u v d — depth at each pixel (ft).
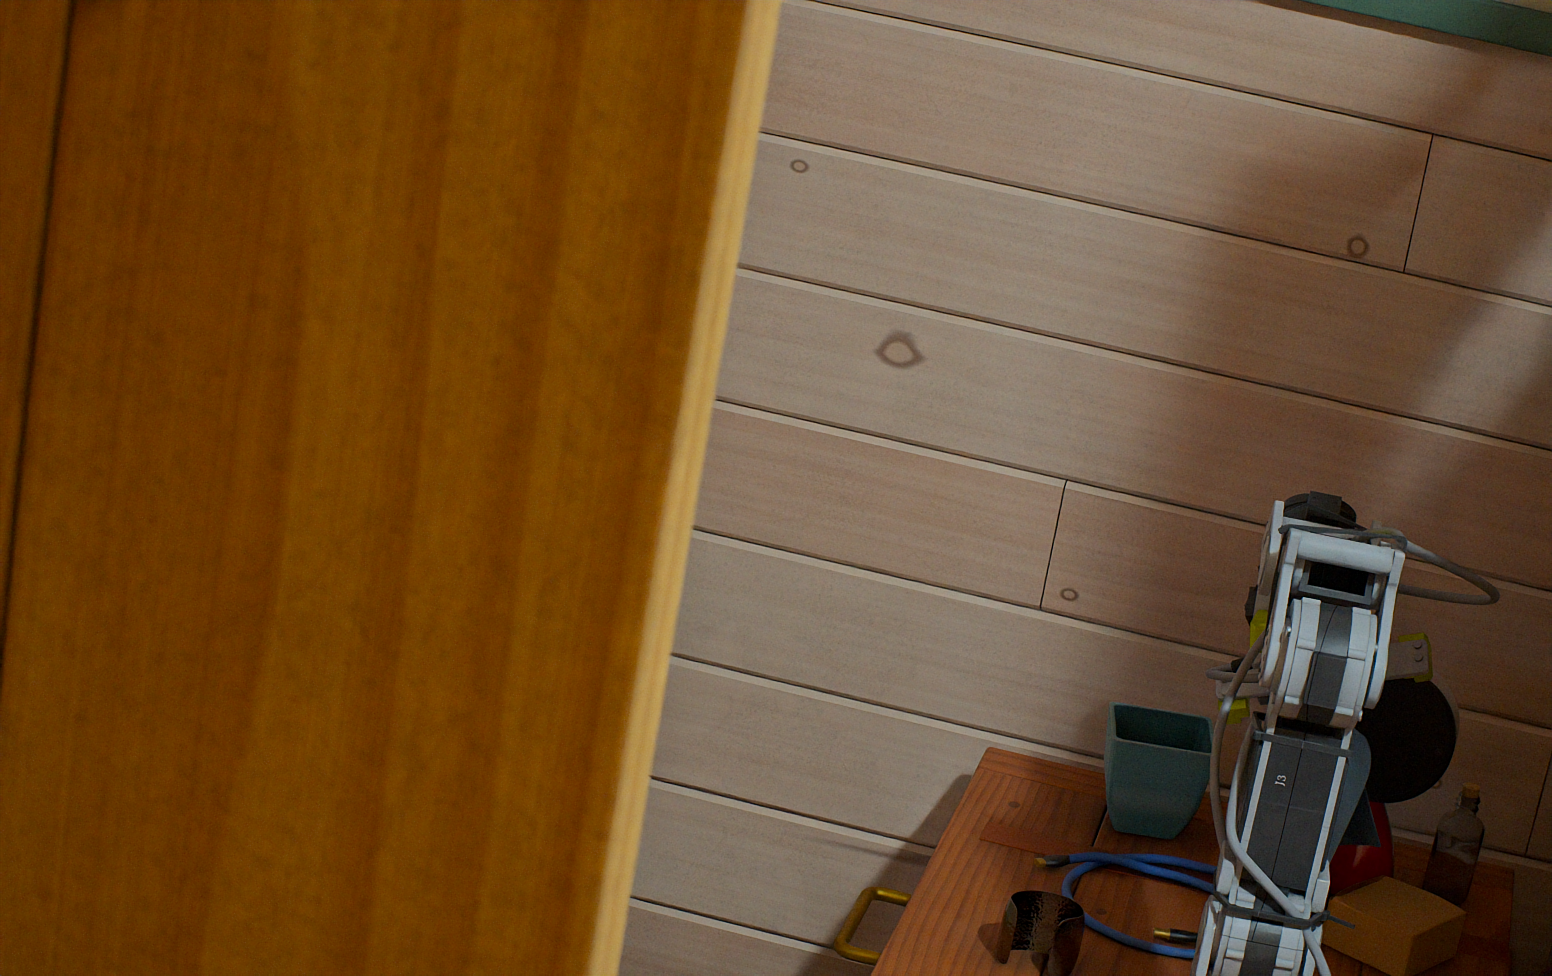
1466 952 8.804
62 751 1.987
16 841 2.011
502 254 1.838
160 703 1.961
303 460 1.899
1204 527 9.561
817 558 9.873
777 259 9.650
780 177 9.588
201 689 1.952
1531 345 9.218
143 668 1.959
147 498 1.931
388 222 1.851
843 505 9.788
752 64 1.791
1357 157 9.201
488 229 1.837
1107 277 9.446
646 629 1.873
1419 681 8.417
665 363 1.829
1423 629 9.488
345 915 1.963
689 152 1.796
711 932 10.222
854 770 9.985
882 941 10.103
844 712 9.947
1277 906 7.429
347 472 1.893
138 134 1.877
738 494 9.853
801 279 9.662
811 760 10.008
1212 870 9.039
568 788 1.905
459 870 1.936
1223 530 9.550
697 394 1.846
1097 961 8.406
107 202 1.892
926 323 9.598
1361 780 8.651
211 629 1.940
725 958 10.234
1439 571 9.442
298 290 1.875
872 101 9.473
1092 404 9.546
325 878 1.960
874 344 9.648
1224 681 8.492
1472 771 9.558
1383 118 9.162
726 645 9.978
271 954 1.983
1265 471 9.480
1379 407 9.367
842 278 9.621
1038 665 9.775
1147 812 9.164
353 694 1.926
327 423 1.889
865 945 10.118
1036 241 9.466
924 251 9.547
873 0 9.400
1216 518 9.556
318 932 1.971
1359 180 9.216
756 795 10.076
